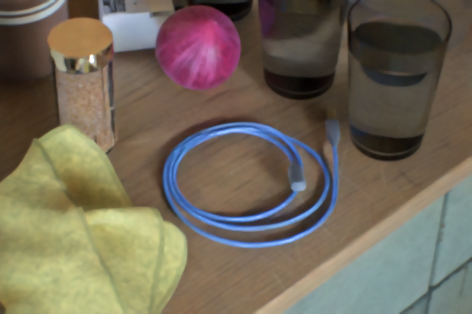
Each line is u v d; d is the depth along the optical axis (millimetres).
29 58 1141
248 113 1134
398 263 1139
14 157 1094
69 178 1073
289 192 1069
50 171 1055
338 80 1166
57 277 971
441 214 1159
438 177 1082
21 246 990
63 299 964
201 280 1002
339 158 1097
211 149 1103
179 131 1118
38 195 1029
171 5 1184
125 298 973
